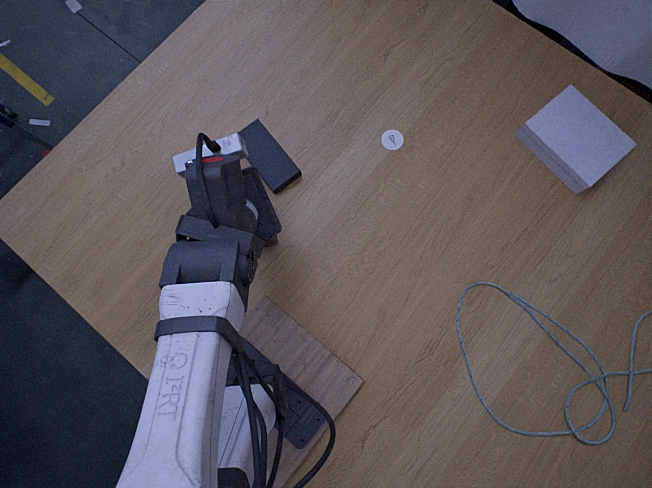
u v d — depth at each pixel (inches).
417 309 26.58
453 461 24.63
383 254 27.39
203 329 12.21
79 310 26.96
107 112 29.99
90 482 55.84
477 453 24.70
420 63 30.38
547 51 30.40
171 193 28.57
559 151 26.87
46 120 67.56
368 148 29.02
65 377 58.83
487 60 30.33
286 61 30.62
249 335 25.97
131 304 26.98
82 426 57.38
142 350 26.34
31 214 28.43
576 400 25.23
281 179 27.72
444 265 27.15
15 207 28.56
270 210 21.52
